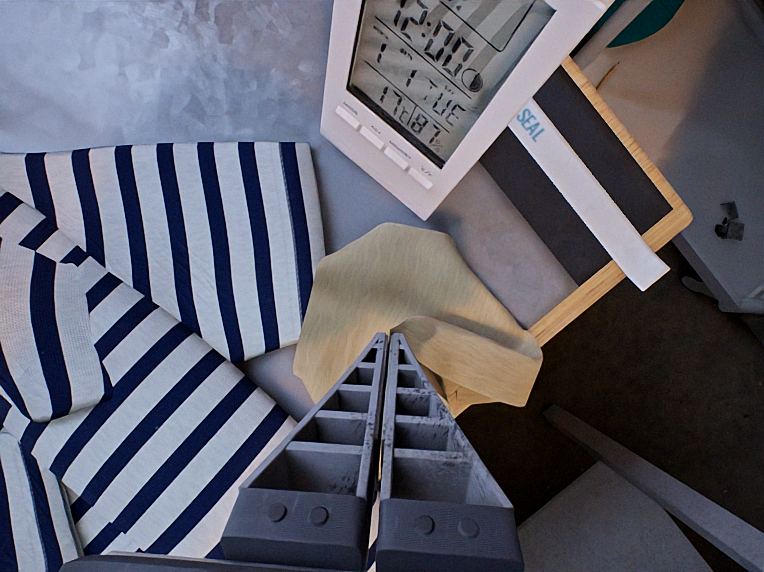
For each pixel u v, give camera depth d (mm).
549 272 231
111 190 218
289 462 118
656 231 232
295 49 224
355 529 94
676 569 775
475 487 112
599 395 1000
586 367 998
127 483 192
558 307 232
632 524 771
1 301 185
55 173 216
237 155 220
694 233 871
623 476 694
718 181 870
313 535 93
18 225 200
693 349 1005
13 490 214
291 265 220
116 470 192
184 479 190
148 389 194
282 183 219
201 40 222
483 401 231
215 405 199
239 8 223
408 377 151
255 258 220
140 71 222
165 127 223
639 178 231
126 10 221
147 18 221
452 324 220
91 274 203
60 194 215
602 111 230
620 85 860
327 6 224
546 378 995
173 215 219
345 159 226
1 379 185
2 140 220
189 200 219
